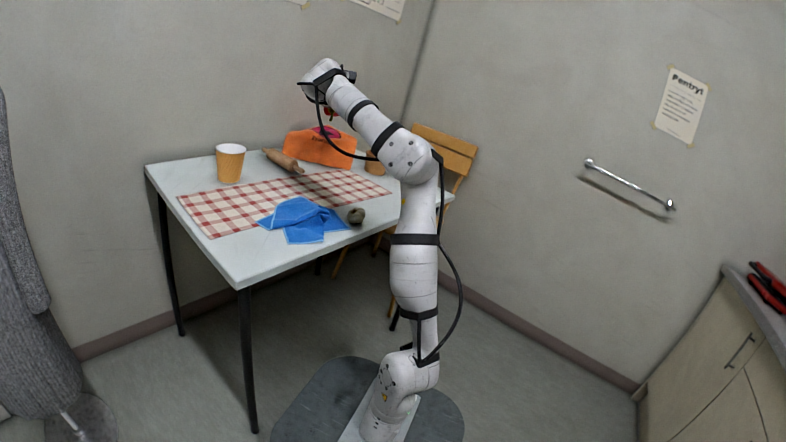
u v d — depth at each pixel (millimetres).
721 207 937
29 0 286
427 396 869
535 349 1580
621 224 1268
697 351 912
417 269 566
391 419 607
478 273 1778
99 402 682
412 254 569
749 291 696
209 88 878
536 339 1638
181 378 935
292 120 1227
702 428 592
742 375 534
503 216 1623
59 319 665
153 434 700
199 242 579
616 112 1176
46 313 426
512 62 1404
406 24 1470
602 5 1063
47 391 376
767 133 704
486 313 1790
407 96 1785
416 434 743
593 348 1441
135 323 960
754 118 739
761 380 423
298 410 727
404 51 1567
